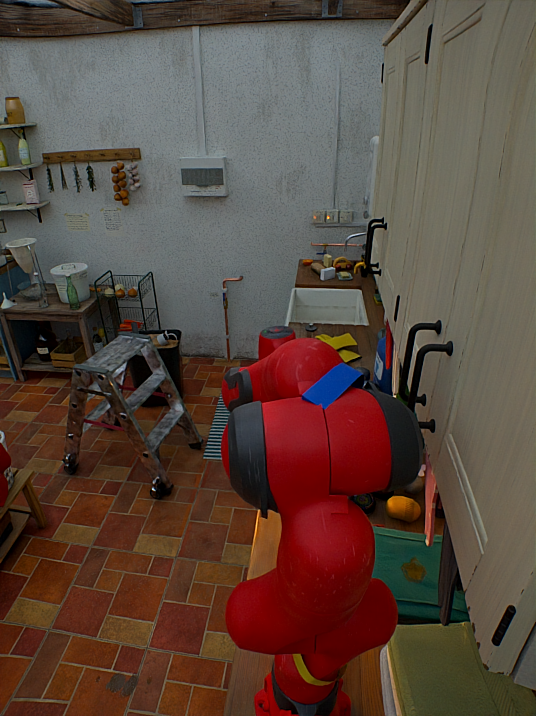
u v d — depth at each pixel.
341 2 2.420
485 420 0.427
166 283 3.516
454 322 0.521
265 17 2.510
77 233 3.409
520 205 0.362
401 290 0.852
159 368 2.556
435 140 0.651
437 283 0.623
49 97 2.929
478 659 0.723
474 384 0.462
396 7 2.398
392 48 1.023
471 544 0.422
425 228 0.706
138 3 2.518
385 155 1.176
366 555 0.425
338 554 0.416
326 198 3.038
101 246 3.436
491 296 0.426
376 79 2.640
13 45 2.796
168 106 2.879
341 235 3.147
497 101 0.393
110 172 3.145
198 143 2.973
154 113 2.912
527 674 0.352
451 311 0.534
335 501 0.443
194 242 3.319
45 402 3.266
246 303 3.507
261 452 0.430
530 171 0.342
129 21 2.496
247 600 0.604
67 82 2.868
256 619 0.580
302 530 0.435
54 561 2.079
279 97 2.770
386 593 0.616
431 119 0.651
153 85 2.823
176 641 1.746
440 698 0.677
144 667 1.649
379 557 1.029
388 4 2.397
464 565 0.434
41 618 1.817
